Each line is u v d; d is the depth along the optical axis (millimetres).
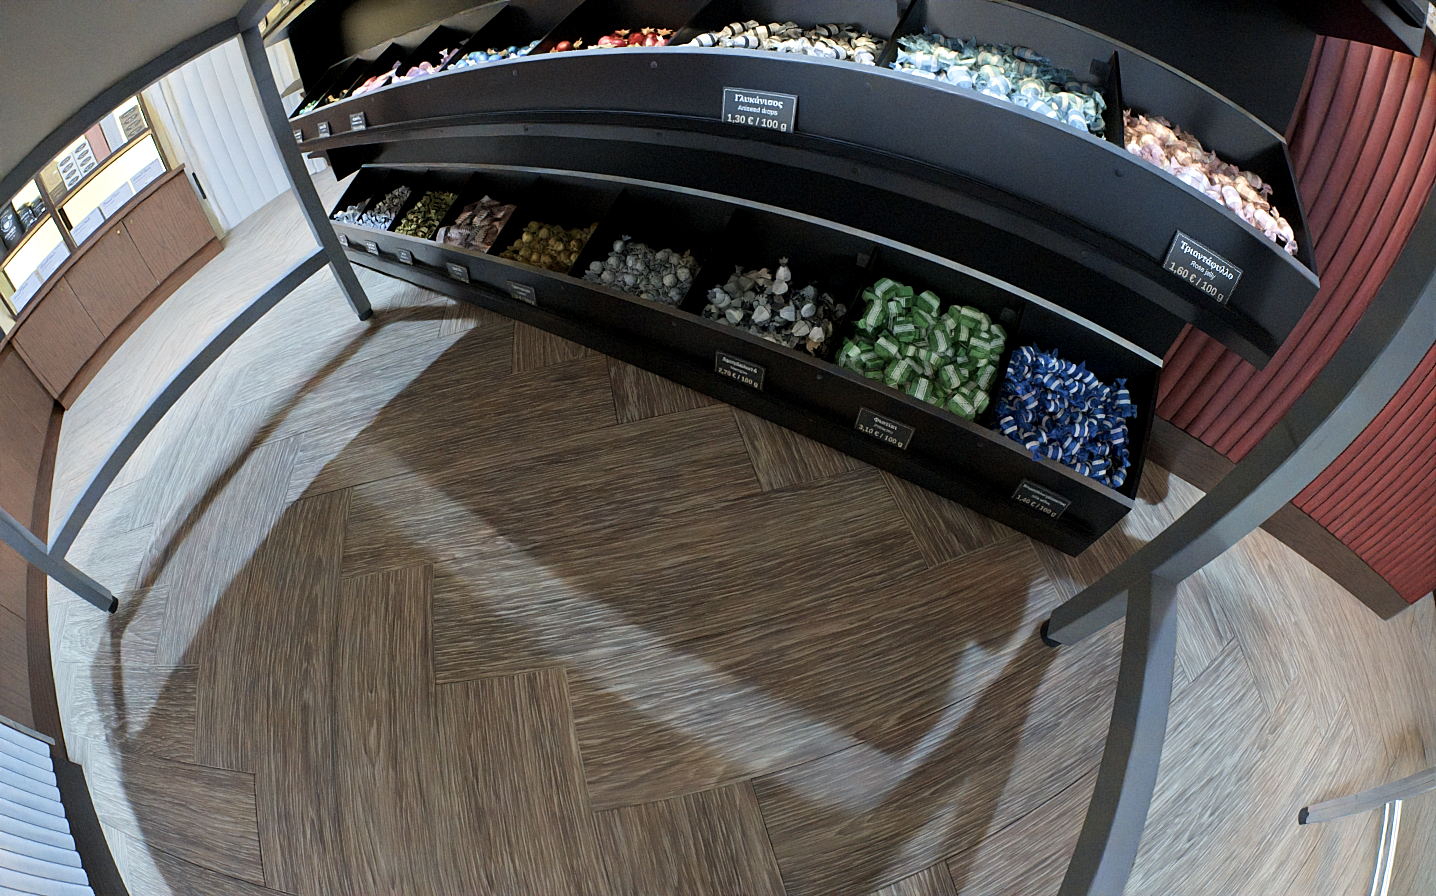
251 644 478
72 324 811
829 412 622
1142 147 239
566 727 463
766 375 634
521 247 781
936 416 530
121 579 495
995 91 268
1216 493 261
